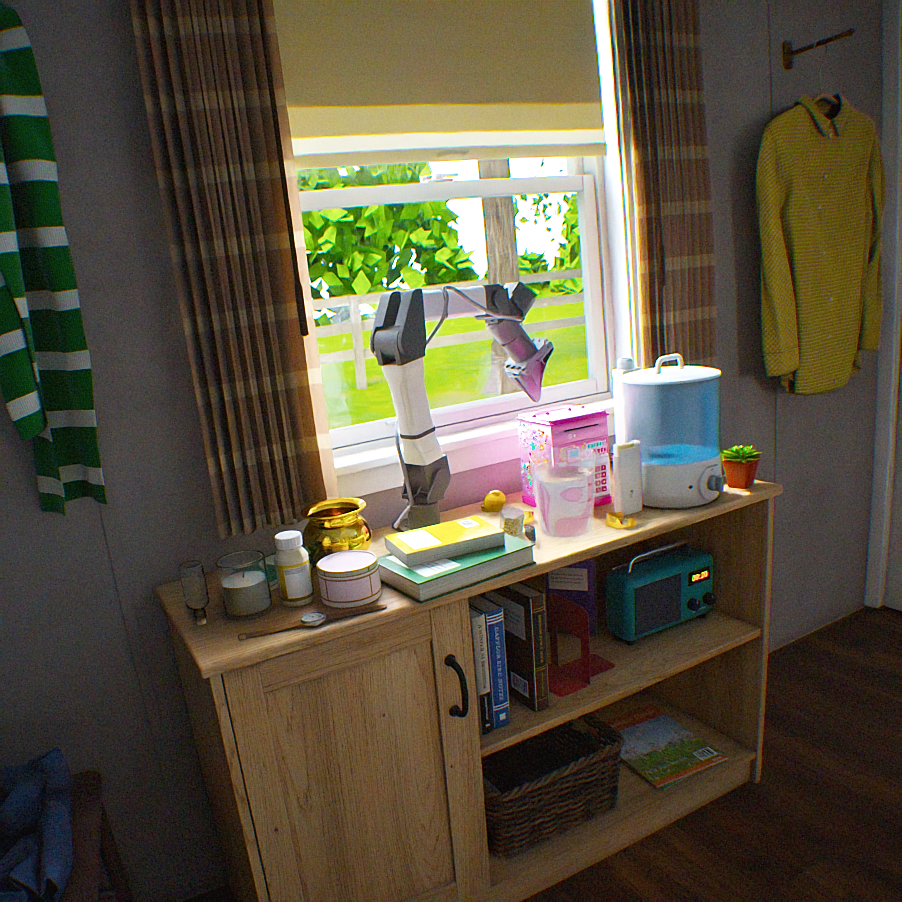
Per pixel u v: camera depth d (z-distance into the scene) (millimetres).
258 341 1312
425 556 1240
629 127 1572
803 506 2152
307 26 1350
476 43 1490
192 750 1515
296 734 1161
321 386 1375
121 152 1247
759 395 1983
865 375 2164
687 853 1505
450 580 1195
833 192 1829
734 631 1581
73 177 1225
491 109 1529
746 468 1471
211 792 1447
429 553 1241
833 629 2289
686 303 1687
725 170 1788
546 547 1333
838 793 1593
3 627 1321
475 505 1637
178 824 1531
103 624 1394
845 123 1774
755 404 1983
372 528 1581
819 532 2210
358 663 1171
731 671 1680
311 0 1344
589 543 1322
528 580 1752
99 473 1276
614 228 1722
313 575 1356
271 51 1228
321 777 1195
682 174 1613
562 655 1599
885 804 1534
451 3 1453
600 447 1488
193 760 1520
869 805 1540
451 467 1615
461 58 1482
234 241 1257
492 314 1462
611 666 1520
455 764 1290
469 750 1296
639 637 1585
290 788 1176
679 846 1528
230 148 1230
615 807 1558
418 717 1248
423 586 1173
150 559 1407
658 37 1530
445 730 1266
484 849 1366
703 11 1673
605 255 1755
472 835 1341
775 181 1702
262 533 1487
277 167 1264
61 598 1354
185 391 1373
